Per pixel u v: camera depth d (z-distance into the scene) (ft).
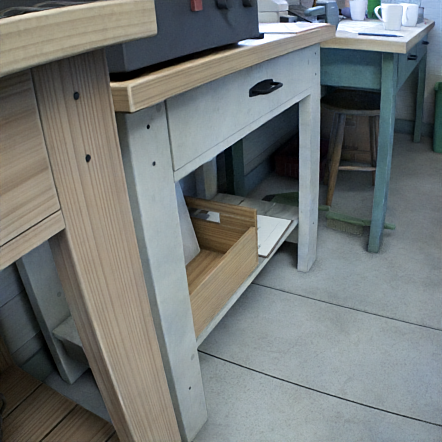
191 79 2.007
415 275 4.660
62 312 3.422
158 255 2.288
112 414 1.772
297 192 6.392
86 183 1.299
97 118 1.282
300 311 4.334
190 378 2.875
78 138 1.232
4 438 2.405
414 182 6.759
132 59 1.667
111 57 1.663
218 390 3.535
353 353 3.762
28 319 3.489
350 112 5.385
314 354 3.805
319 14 4.290
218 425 3.219
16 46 0.839
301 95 3.693
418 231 5.458
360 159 7.563
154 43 1.759
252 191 6.829
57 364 3.571
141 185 2.055
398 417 3.091
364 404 3.253
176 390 2.737
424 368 3.491
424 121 8.613
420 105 8.012
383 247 5.206
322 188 6.761
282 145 7.717
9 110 0.995
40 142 1.105
